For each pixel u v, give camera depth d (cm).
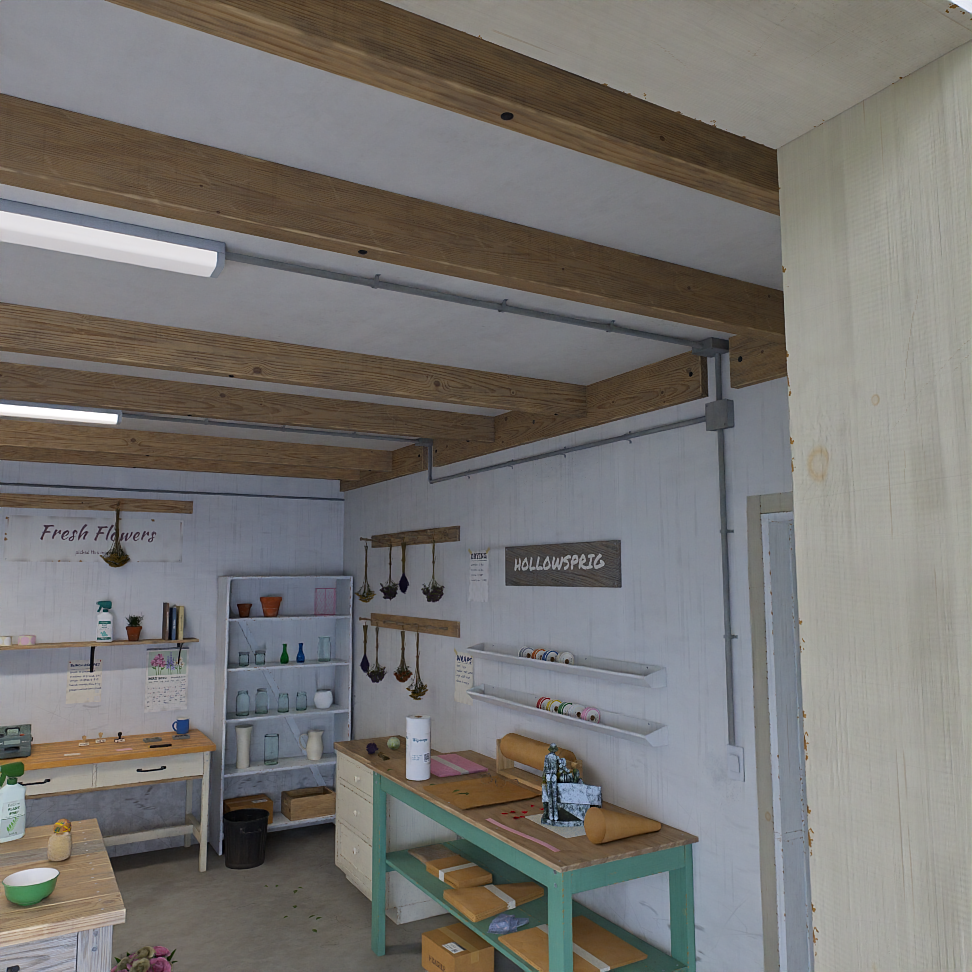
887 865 51.8
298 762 574.4
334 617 587.8
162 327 271.3
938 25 48.4
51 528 529.9
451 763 402.0
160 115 148.1
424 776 373.2
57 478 535.7
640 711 323.1
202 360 276.8
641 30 48.7
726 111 57.3
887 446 53.3
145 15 121.7
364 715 574.5
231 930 420.2
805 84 54.1
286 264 214.5
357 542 603.7
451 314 261.2
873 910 52.5
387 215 176.5
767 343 272.1
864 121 56.0
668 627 311.7
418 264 183.1
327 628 617.3
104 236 190.4
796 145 60.9
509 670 409.9
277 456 505.7
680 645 305.6
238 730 557.7
